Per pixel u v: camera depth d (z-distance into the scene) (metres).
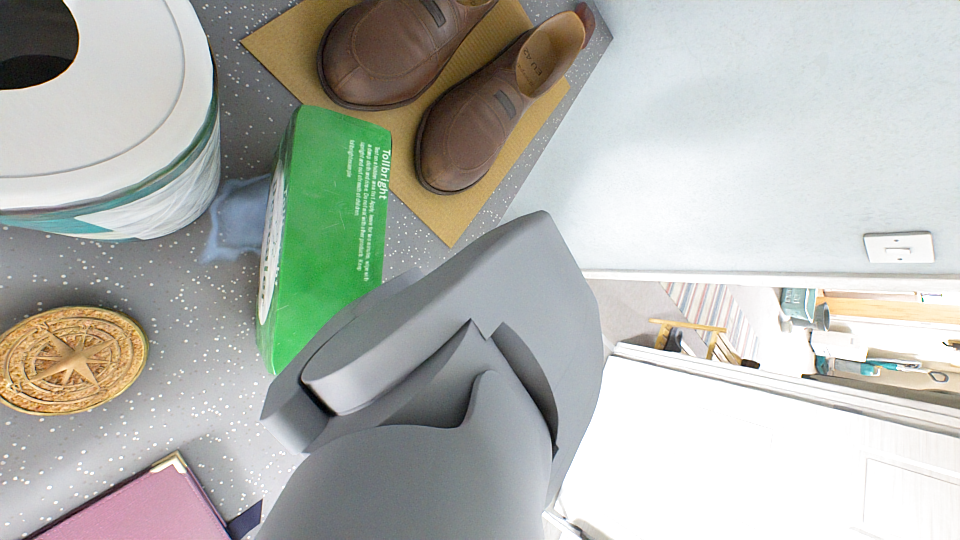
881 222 0.676
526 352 0.125
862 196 0.654
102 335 0.239
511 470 0.081
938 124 0.519
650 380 1.835
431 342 0.100
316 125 0.208
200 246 0.284
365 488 0.065
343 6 0.353
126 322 0.246
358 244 0.221
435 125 0.381
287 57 0.322
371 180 0.227
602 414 1.898
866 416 1.281
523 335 0.121
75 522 0.231
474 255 0.121
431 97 0.410
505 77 0.389
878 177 0.615
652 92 0.687
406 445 0.074
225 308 0.292
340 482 0.067
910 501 1.085
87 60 0.113
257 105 0.310
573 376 0.135
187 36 0.128
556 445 0.125
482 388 0.094
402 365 0.096
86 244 0.247
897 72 0.495
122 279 0.257
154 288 0.267
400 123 0.386
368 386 0.094
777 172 0.696
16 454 0.226
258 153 0.309
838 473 1.215
